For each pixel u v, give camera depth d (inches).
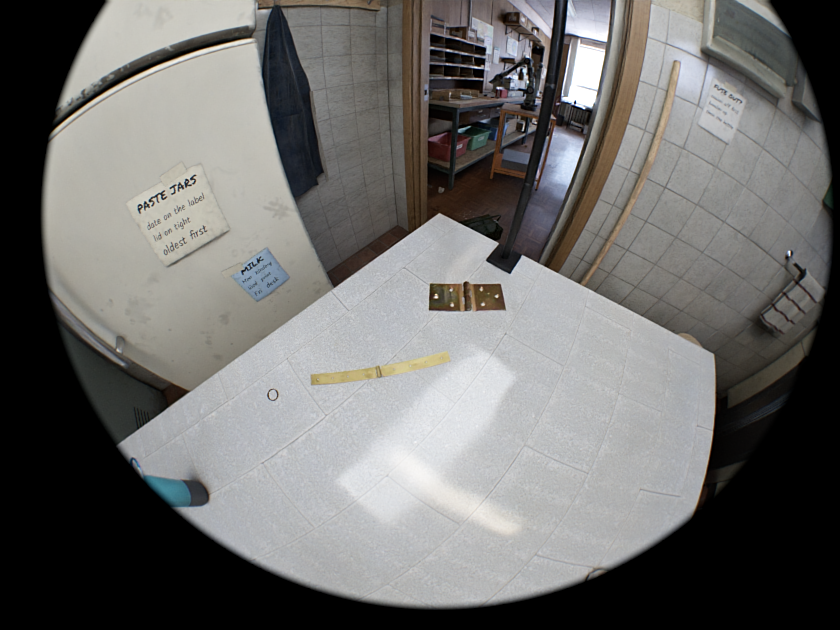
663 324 25.83
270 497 3.08
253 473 3.87
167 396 14.59
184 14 3.35
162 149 5.84
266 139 11.34
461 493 5.19
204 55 5.70
